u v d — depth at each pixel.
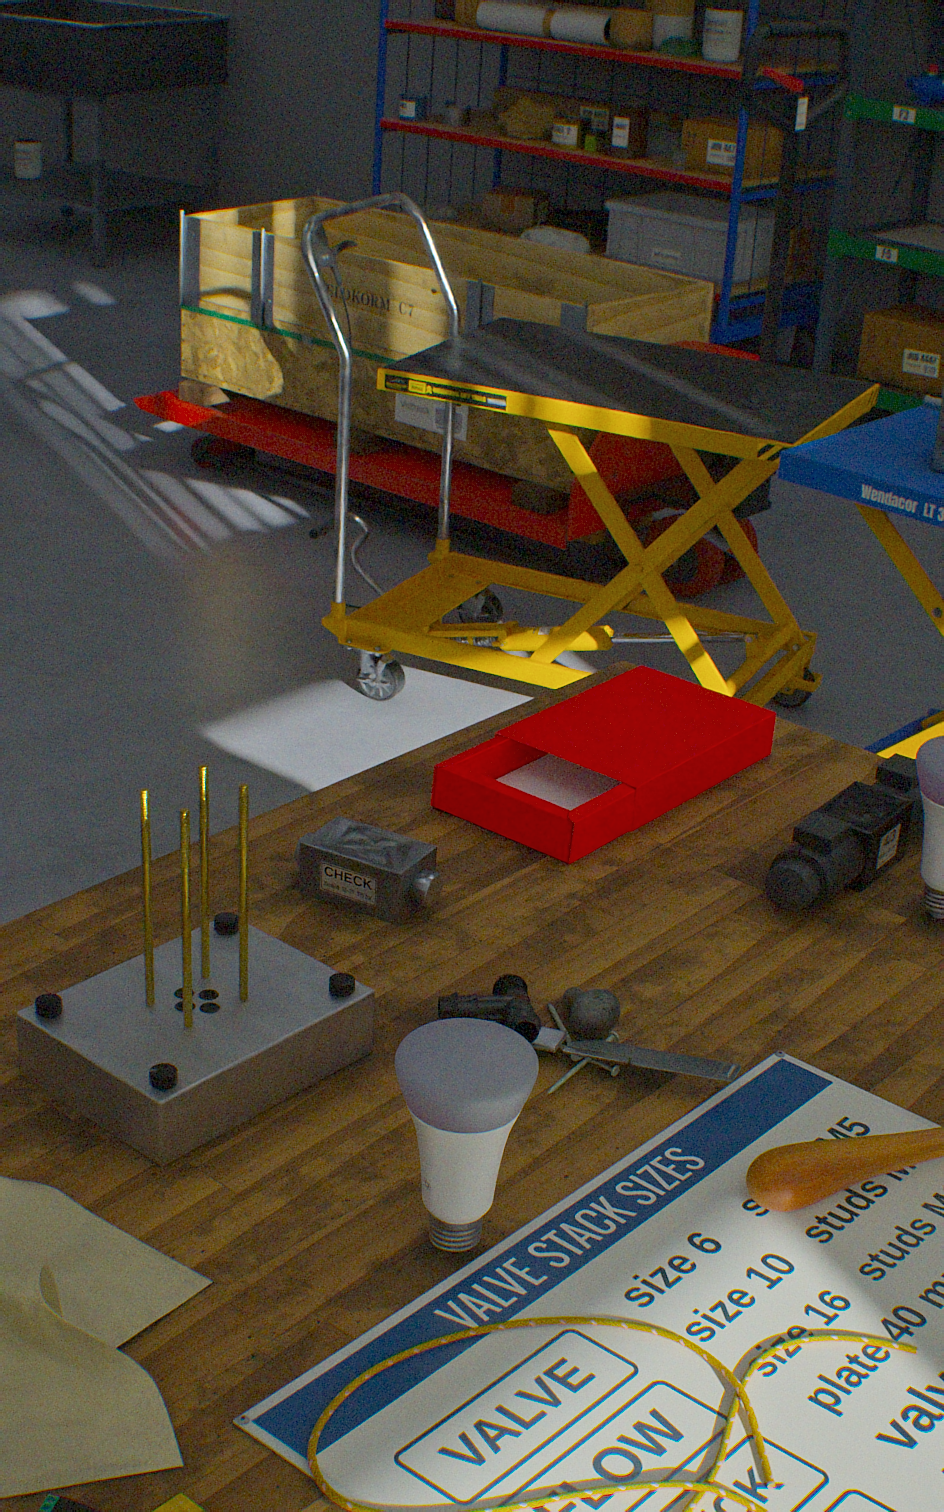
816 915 1.340
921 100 4.900
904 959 1.294
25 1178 1.046
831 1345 0.959
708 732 1.503
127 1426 0.887
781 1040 1.204
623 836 1.426
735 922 1.327
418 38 6.320
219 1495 0.854
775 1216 1.049
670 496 4.091
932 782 1.277
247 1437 0.888
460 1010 1.181
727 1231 1.036
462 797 1.428
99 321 5.991
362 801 1.453
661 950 1.290
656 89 5.810
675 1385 0.930
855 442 2.670
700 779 1.485
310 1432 0.890
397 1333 0.954
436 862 1.378
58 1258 0.985
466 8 5.488
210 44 6.585
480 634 3.694
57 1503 0.826
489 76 6.190
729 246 5.111
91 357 5.617
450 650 3.514
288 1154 1.079
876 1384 0.935
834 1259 1.018
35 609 3.930
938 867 1.312
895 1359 0.951
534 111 5.503
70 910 1.295
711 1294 0.990
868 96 4.934
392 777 1.490
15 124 7.767
